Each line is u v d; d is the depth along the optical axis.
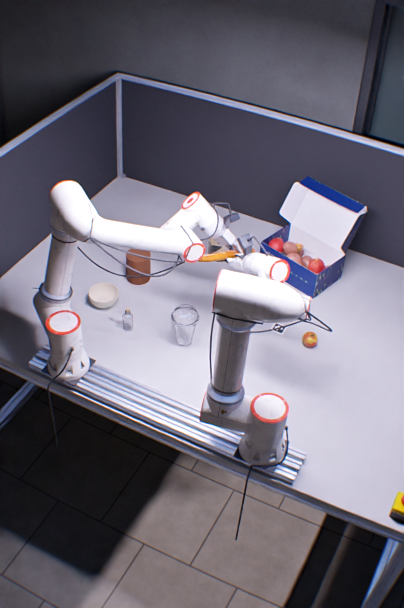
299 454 2.182
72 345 2.280
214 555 2.875
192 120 3.057
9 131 3.728
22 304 2.691
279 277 2.209
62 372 2.340
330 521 3.027
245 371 2.488
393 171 2.749
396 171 2.743
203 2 2.753
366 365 2.538
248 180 3.114
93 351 2.522
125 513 3.011
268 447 2.088
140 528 2.957
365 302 2.809
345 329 2.681
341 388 2.446
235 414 2.045
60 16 3.114
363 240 3.017
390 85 2.725
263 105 2.927
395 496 2.104
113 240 2.107
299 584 2.783
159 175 3.335
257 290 1.811
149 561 2.836
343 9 2.505
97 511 3.009
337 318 2.727
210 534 2.954
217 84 2.967
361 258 3.034
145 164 3.334
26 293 2.742
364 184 2.849
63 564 2.794
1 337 2.547
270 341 2.610
